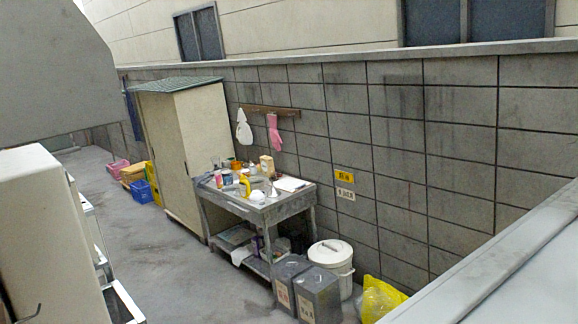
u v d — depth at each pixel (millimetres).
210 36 4967
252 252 3443
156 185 5127
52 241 1149
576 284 240
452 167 2180
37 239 1124
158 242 4266
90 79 648
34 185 1100
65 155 8915
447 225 2314
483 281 240
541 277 249
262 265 3264
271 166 3401
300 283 2678
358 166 2752
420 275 2589
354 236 2999
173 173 4167
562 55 1634
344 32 3224
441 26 2594
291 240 3289
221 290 3292
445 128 2146
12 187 1068
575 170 1716
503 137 1917
